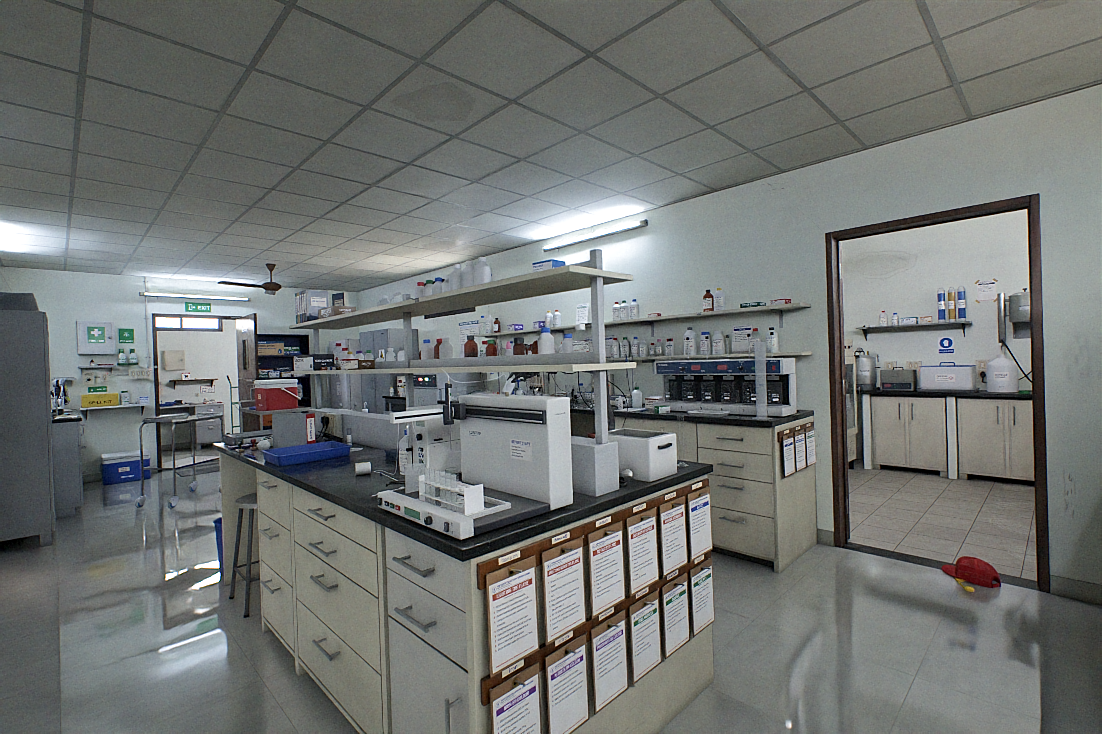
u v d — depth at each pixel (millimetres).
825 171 3336
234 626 2565
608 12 1835
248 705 1957
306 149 2900
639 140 2926
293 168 3169
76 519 4569
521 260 5515
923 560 3092
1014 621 2375
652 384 4349
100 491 5638
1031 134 2634
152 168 3098
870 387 5559
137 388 6466
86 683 2130
